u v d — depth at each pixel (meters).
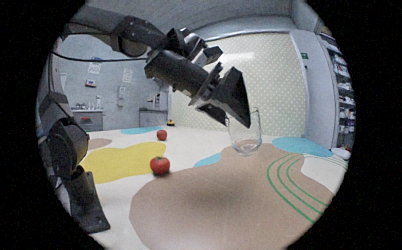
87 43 0.694
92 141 0.352
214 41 0.904
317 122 0.520
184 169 0.271
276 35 0.534
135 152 0.350
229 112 0.150
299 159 0.230
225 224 0.089
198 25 1.625
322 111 0.469
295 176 0.154
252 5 0.789
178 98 1.193
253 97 0.748
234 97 0.158
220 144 0.521
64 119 0.070
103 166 0.196
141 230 0.063
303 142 0.394
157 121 1.593
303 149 0.301
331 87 0.336
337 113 0.308
